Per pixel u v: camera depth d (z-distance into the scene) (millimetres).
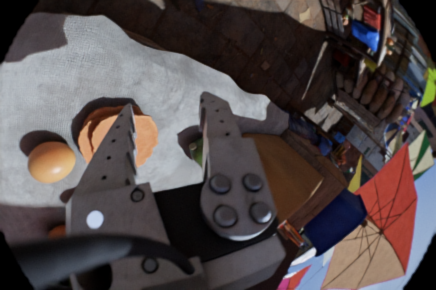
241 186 52
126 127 79
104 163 62
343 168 8059
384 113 2183
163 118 235
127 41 162
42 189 164
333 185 478
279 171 350
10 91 77
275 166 356
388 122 2358
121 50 150
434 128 3521
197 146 276
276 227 52
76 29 110
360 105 2866
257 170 57
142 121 182
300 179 356
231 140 64
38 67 92
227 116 92
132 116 89
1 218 97
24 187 138
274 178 356
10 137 98
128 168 68
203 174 80
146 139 203
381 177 2230
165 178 336
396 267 936
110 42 140
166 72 197
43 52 88
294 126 669
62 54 104
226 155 59
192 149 273
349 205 486
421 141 2453
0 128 80
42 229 194
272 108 461
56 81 115
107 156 65
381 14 670
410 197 1327
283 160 397
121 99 176
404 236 1133
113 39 143
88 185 54
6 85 67
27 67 82
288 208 339
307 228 561
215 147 61
